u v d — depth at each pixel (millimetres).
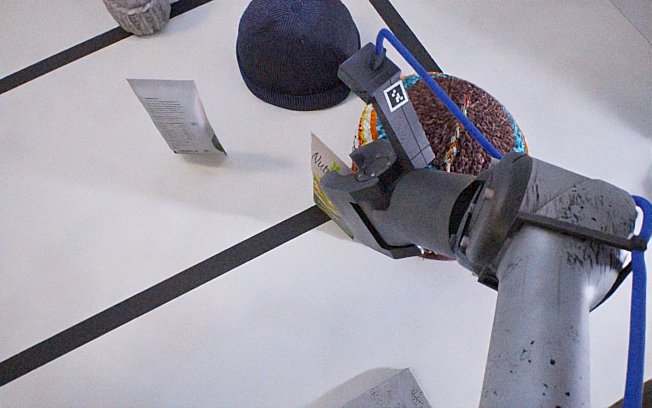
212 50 828
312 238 712
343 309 676
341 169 556
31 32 845
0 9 865
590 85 802
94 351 657
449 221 372
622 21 849
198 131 664
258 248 707
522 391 184
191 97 602
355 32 765
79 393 638
